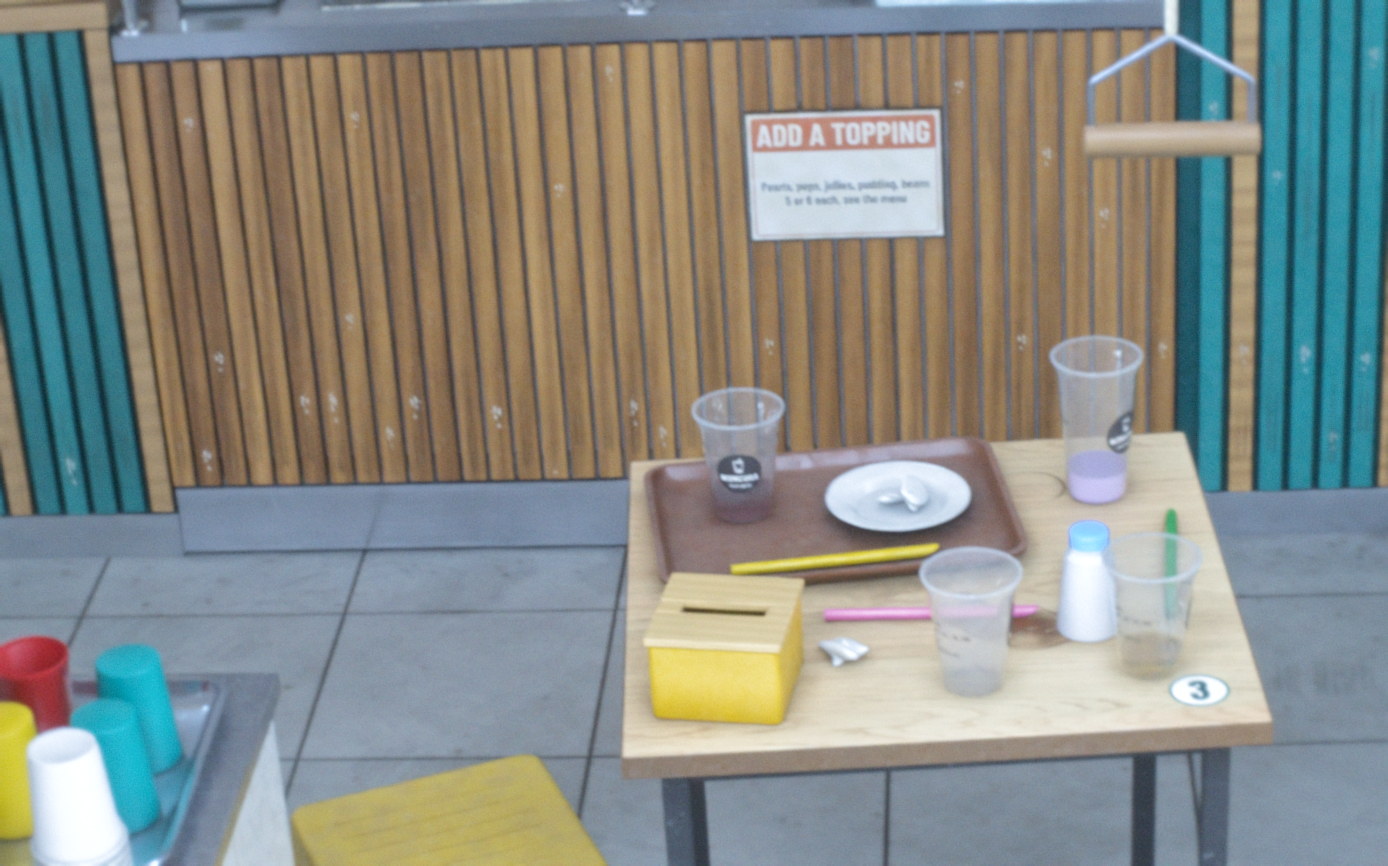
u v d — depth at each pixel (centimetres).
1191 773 415.4
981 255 453.7
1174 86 440.5
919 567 317.6
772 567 320.6
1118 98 443.2
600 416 469.0
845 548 325.2
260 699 288.8
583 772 424.3
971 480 337.1
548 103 447.5
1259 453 465.0
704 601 299.7
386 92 448.3
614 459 472.1
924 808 411.7
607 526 477.3
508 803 336.2
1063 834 404.2
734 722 296.4
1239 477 466.8
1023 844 402.8
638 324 462.0
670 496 337.7
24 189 458.6
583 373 466.1
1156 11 435.3
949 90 442.7
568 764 426.3
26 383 472.9
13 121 453.9
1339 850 396.6
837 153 447.7
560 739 432.2
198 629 464.9
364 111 449.8
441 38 444.0
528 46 444.5
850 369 463.0
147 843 267.6
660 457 471.5
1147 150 196.3
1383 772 412.0
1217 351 458.1
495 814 334.5
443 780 340.9
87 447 477.1
